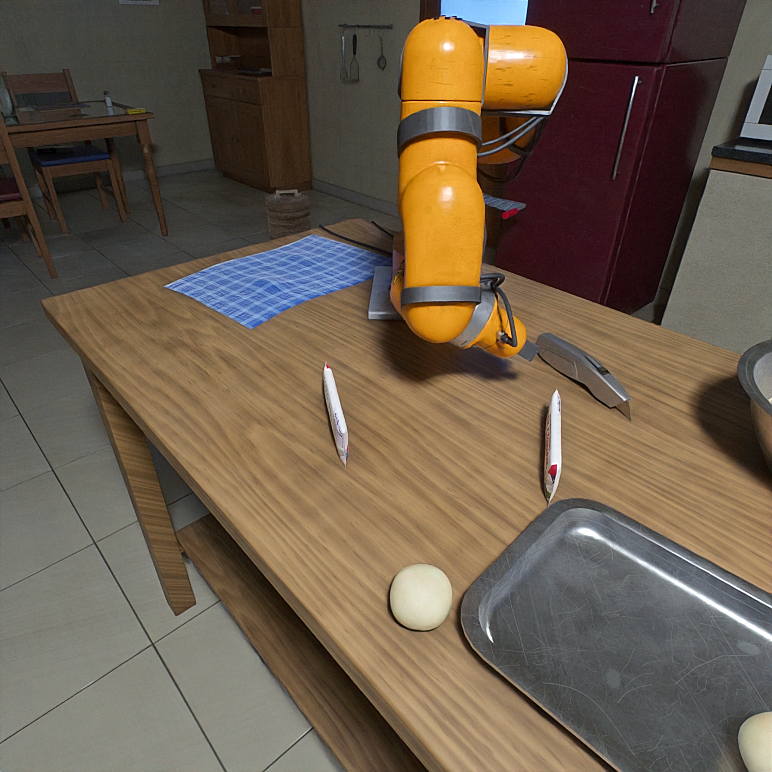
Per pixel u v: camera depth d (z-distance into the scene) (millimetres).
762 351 592
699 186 2499
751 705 385
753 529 518
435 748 363
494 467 588
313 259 1075
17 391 2181
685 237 2623
